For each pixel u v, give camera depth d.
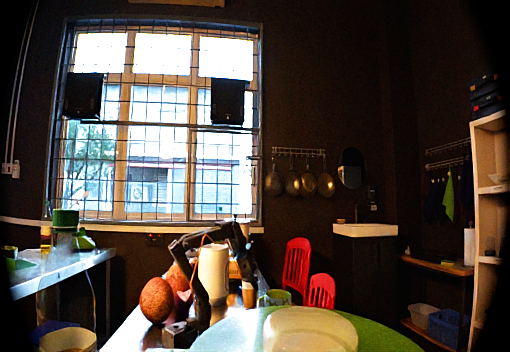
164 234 2.191
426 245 2.321
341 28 2.637
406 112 2.479
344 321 0.153
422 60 2.386
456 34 1.912
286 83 2.482
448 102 2.064
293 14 2.563
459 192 1.845
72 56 2.161
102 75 2.067
